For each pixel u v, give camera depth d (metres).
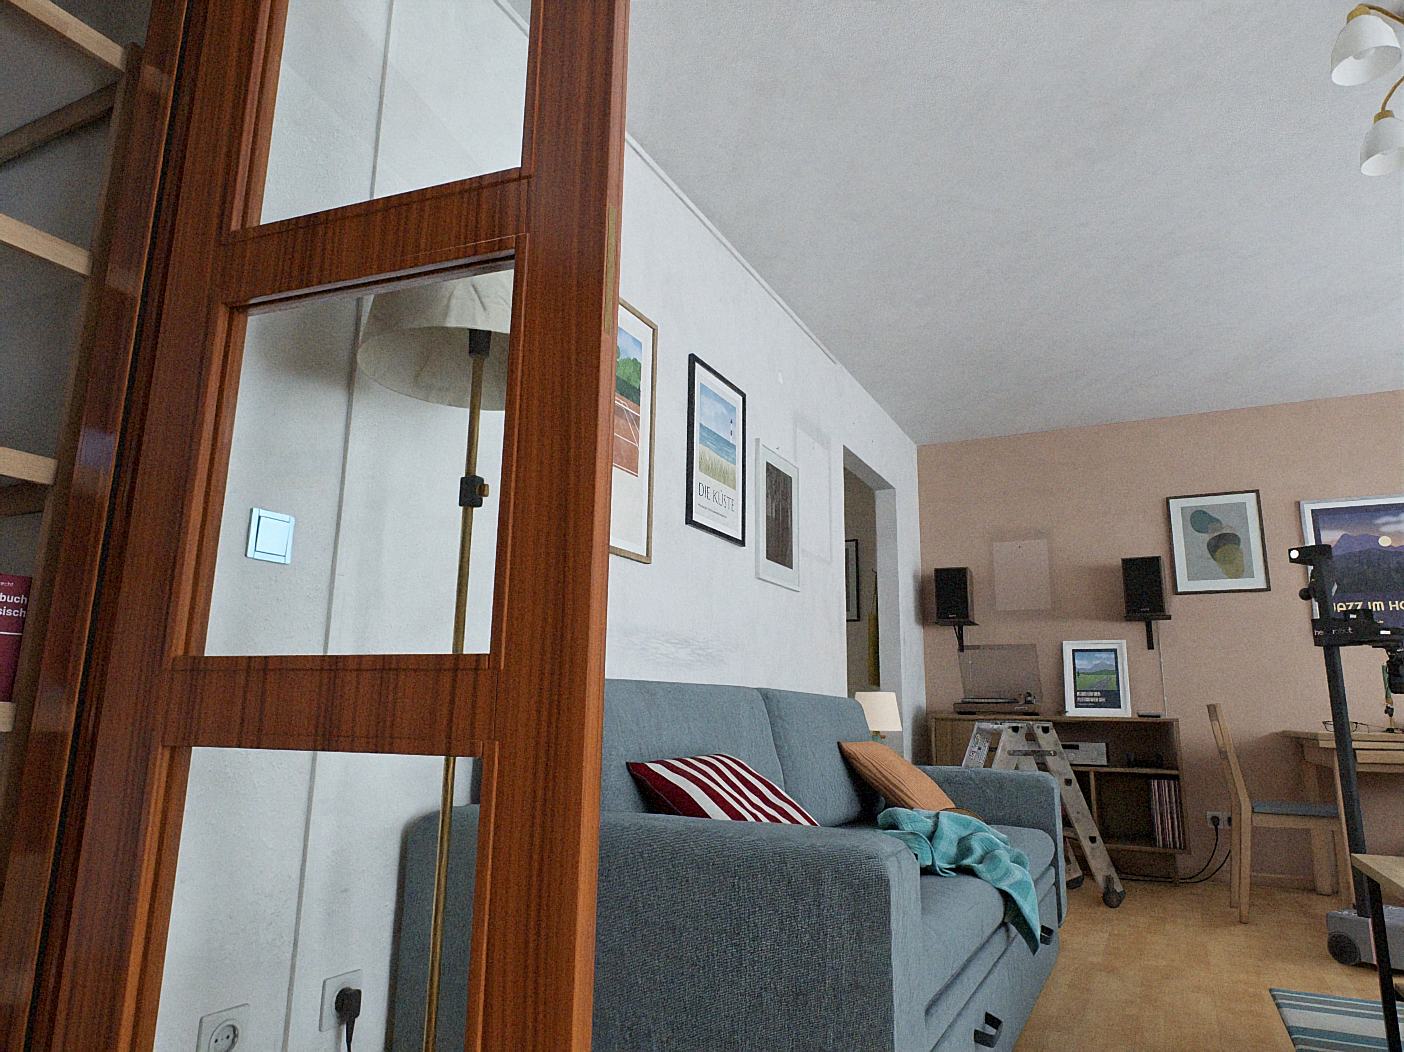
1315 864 4.298
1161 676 4.868
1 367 1.670
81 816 1.187
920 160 2.797
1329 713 4.505
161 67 1.464
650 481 2.604
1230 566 4.812
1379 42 1.961
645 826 1.474
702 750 2.067
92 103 1.642
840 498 4.240
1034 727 4.073
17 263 1.494
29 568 1.497
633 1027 1.396
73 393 1.442
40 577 1.379
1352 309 3.750
